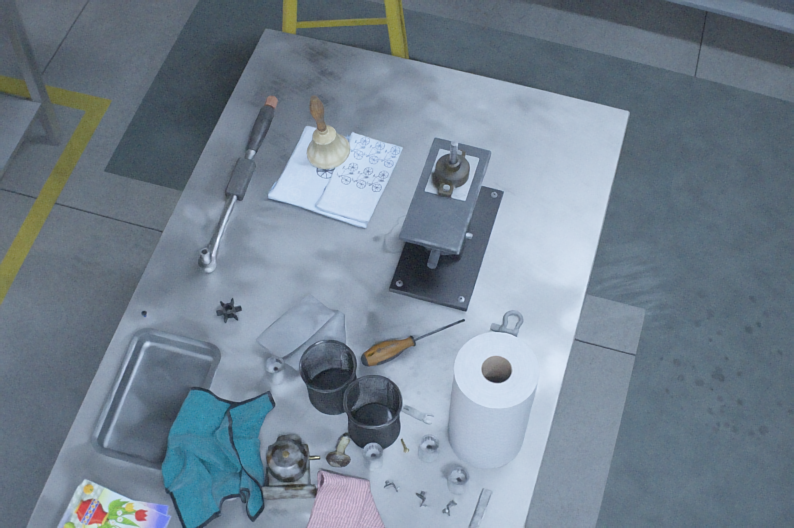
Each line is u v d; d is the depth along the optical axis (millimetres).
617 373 2877
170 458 1784
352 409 1861
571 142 2175
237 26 3501
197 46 3459
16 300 2987
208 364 1923
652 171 3209
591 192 2114
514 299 1994
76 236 3094
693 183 3188
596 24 3509
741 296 2994
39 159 3235
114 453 1808
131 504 1787
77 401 2833
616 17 3526
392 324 1968
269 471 1776
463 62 3420
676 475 2730
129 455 1807
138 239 3088
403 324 1968
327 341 1835
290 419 1875
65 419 2806
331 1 3556
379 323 1969
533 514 2682
